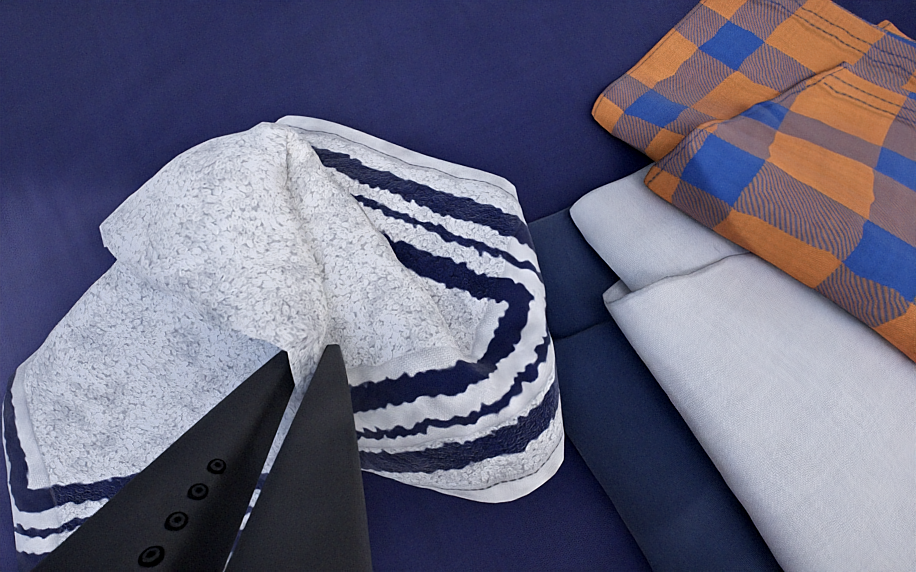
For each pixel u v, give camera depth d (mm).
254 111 214
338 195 150
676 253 163
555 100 210
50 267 203
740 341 140
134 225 129
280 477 85
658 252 164
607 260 172
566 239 185
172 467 88
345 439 95
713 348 137
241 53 221
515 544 176
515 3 221
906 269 133
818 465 131
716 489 148
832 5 201
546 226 187
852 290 139
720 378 134
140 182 210
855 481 132
